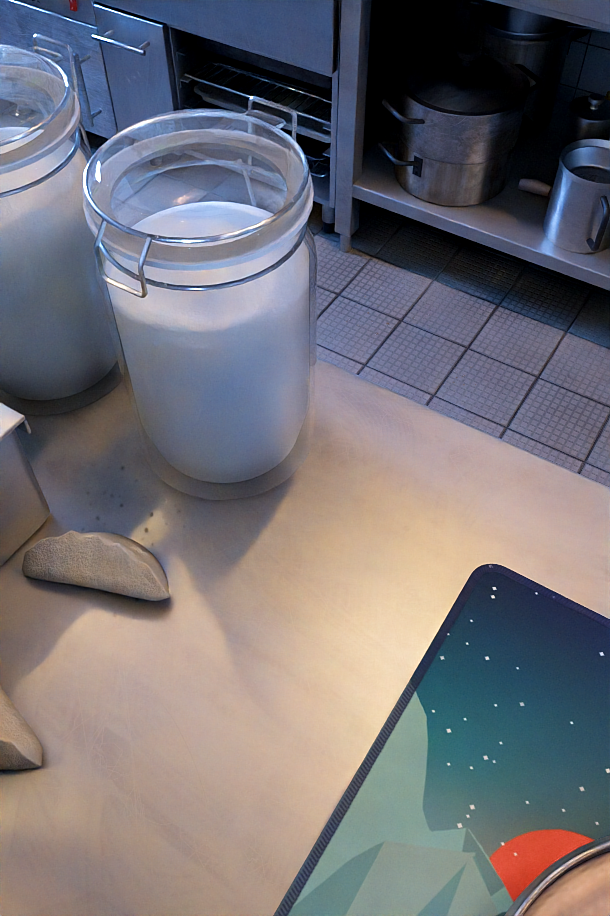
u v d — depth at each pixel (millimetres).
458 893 321
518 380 1587
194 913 319
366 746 359
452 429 470
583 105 1653
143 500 440
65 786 349
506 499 440
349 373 498
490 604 398
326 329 1676
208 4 1558
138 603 402
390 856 329
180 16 1612
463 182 1586
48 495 442
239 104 1807
